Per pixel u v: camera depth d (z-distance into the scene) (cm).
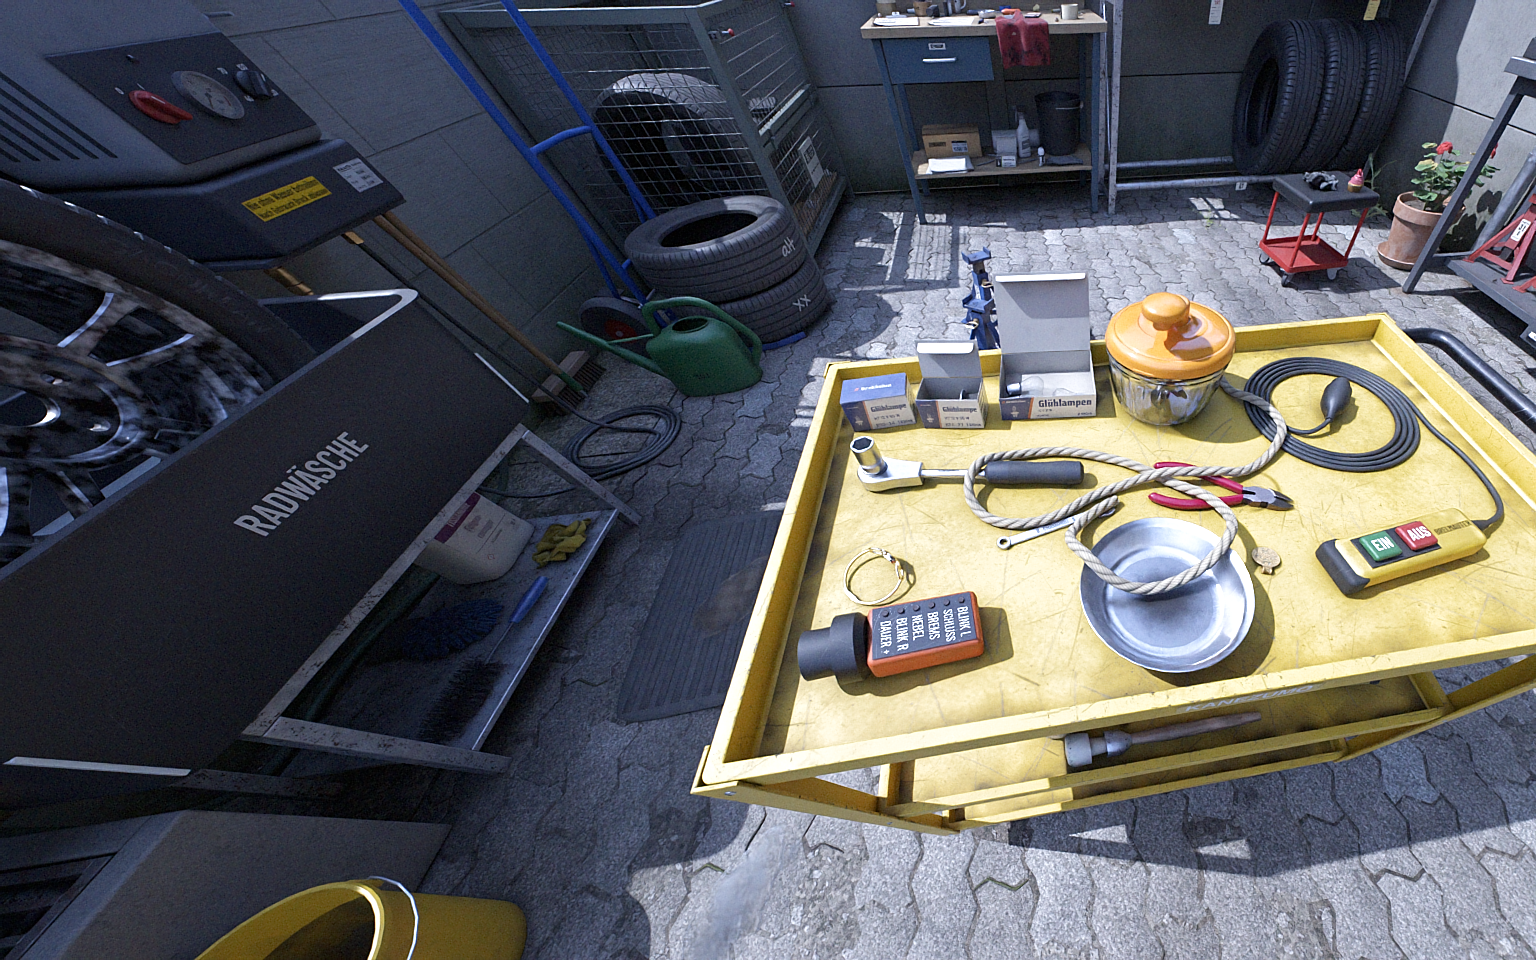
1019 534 46.5
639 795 99.0
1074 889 89.3
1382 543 41.4
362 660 117.5
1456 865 91.4
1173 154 328.4
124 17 83.8
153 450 70.8
